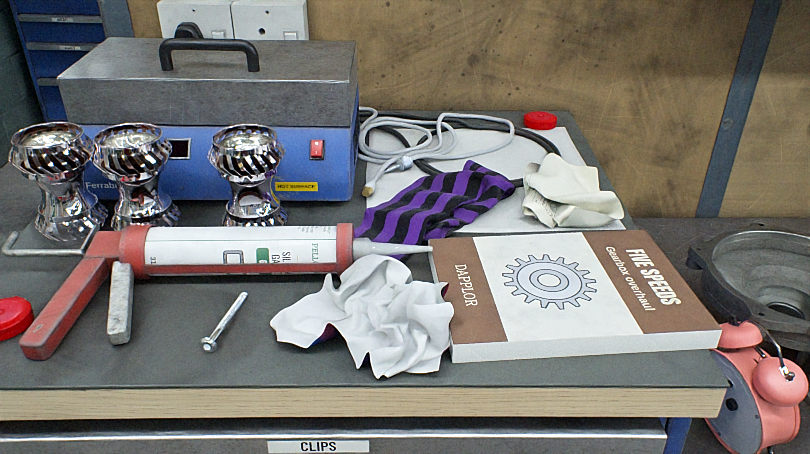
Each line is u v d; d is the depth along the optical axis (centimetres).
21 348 58.2
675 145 114.5
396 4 101.8
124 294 62.8
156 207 73.4
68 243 74.0
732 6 102.9
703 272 88.8
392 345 59.3
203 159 79.4
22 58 328.7
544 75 107.9
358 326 62.1
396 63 106.5
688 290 65.1
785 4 102.9
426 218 75.1
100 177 79.3
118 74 78.1
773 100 110.7
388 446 61.0
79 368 58.2
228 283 68.8
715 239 91.4
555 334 59.3
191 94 78.2
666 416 59.4
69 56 319.8
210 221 79.1
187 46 77.9
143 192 72.1
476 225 79.0
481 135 101.4
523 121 104.8
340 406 58.2
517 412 58.9
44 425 61.2
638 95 109.9
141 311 64.8
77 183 72.6
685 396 58.2
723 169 116.8
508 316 61.3
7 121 316.0
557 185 79.4
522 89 109.0
